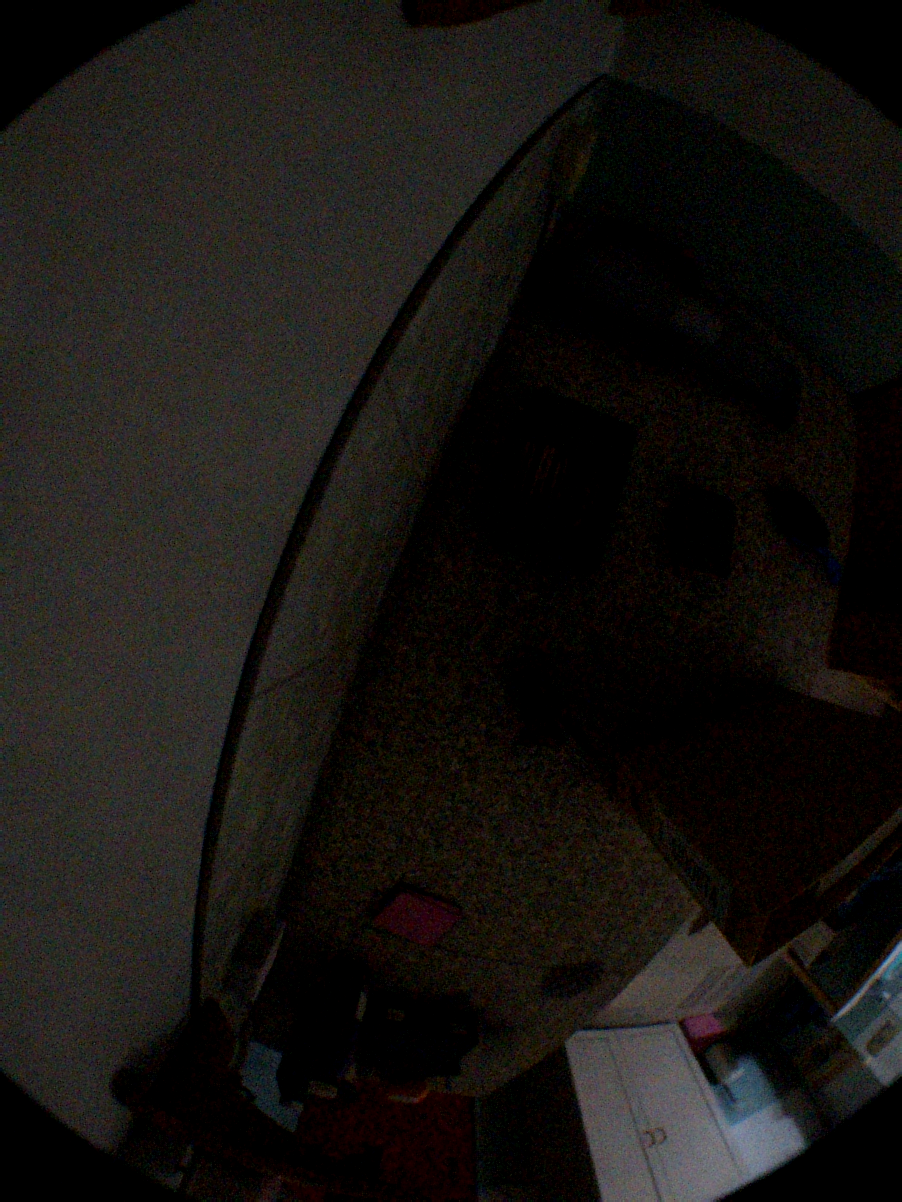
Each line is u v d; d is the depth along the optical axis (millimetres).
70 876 64
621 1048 1208
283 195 58
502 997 487
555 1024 491
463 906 479
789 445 458
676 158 256
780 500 440
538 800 473
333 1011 366
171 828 131
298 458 144
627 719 470
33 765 53
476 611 466
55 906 53
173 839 134
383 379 168
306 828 475
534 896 479
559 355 456
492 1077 501
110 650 78
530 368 457
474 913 479
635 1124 554
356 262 106
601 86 164
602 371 456
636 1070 1002
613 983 487
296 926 482
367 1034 414
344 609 286
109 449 58
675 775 372
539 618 466
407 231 122
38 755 55
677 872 299
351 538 233
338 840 476
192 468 87
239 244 59
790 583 465
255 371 93
